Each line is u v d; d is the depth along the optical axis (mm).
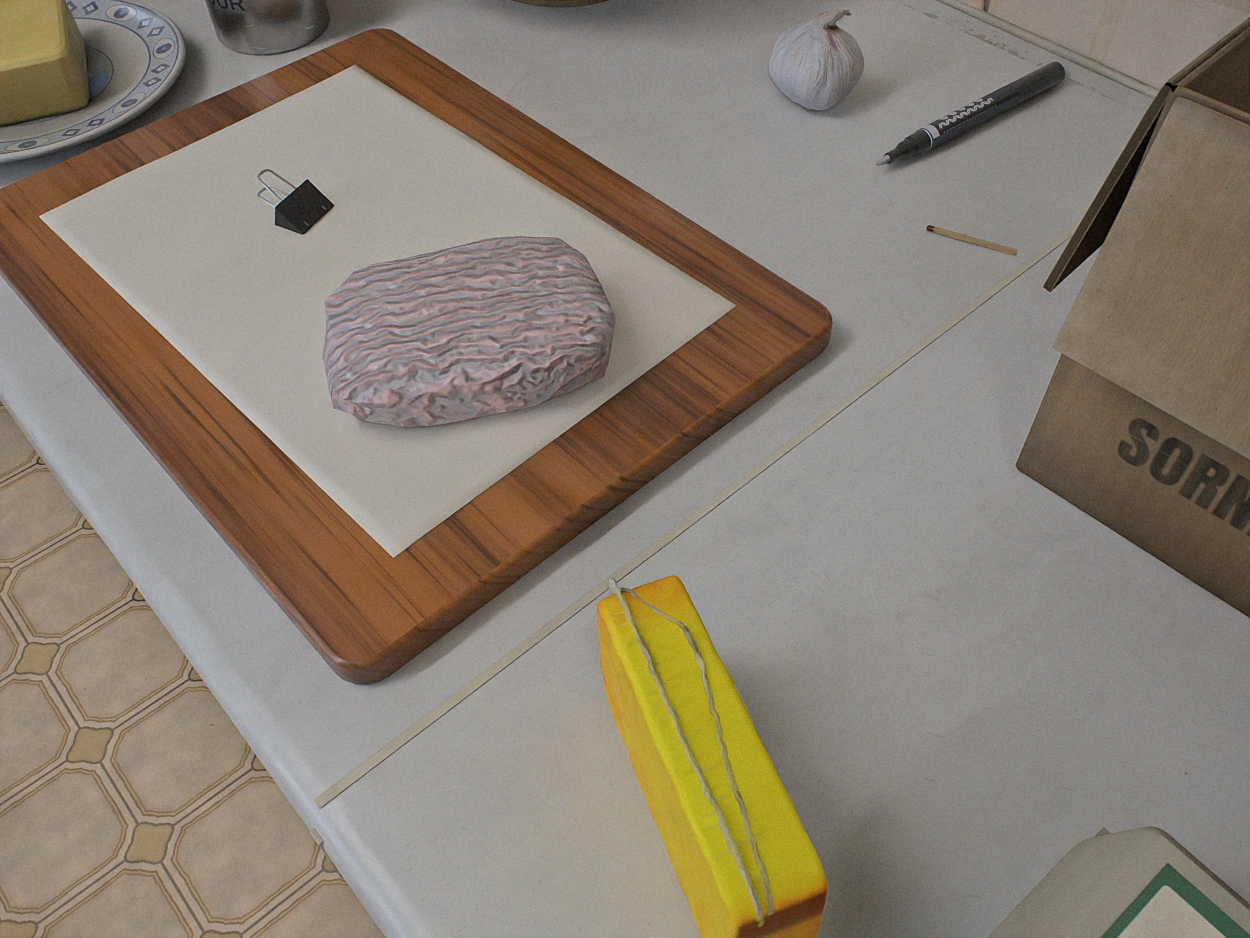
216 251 503
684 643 308
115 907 1210
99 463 441
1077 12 610
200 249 504
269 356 458
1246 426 318
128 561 414
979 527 413
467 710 367
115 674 1399
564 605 394
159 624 1447
